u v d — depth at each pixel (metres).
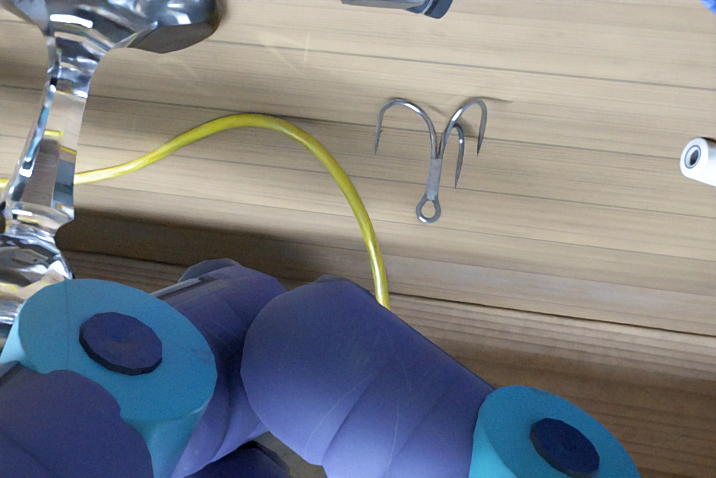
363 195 0.418
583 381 0.536
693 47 0.265
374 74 0.311
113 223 0.523
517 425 0.085
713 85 0.283
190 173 0.428
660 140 0.322
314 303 0.088
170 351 0.089
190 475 0.099
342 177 0.352
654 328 0.540
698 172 0.312
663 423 0.526
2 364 0.082
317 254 0.515
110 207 0.497
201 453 0.092
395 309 0.558
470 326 0.551
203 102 0.354
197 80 0.337
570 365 0.539
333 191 0.420
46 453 0.074
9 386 0.079
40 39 0.327
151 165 0.427
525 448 0.083
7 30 0.325
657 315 0.517
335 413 0.085
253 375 0.089
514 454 0.082
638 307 0.509
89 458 0.076
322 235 0.482
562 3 0.256
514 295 0.526
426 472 0.083
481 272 0.496
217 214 0.478
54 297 0.088
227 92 0.343
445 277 0.516
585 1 0.253
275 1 0.279
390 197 0.415
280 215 0.463
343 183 0.353
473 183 0.385
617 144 0.330
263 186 0.429
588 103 0.306
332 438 0.086
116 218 0.514
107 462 0.077
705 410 0.525
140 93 0.356
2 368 0.081
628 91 0.294
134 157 0.421
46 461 0.074
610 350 0.538
